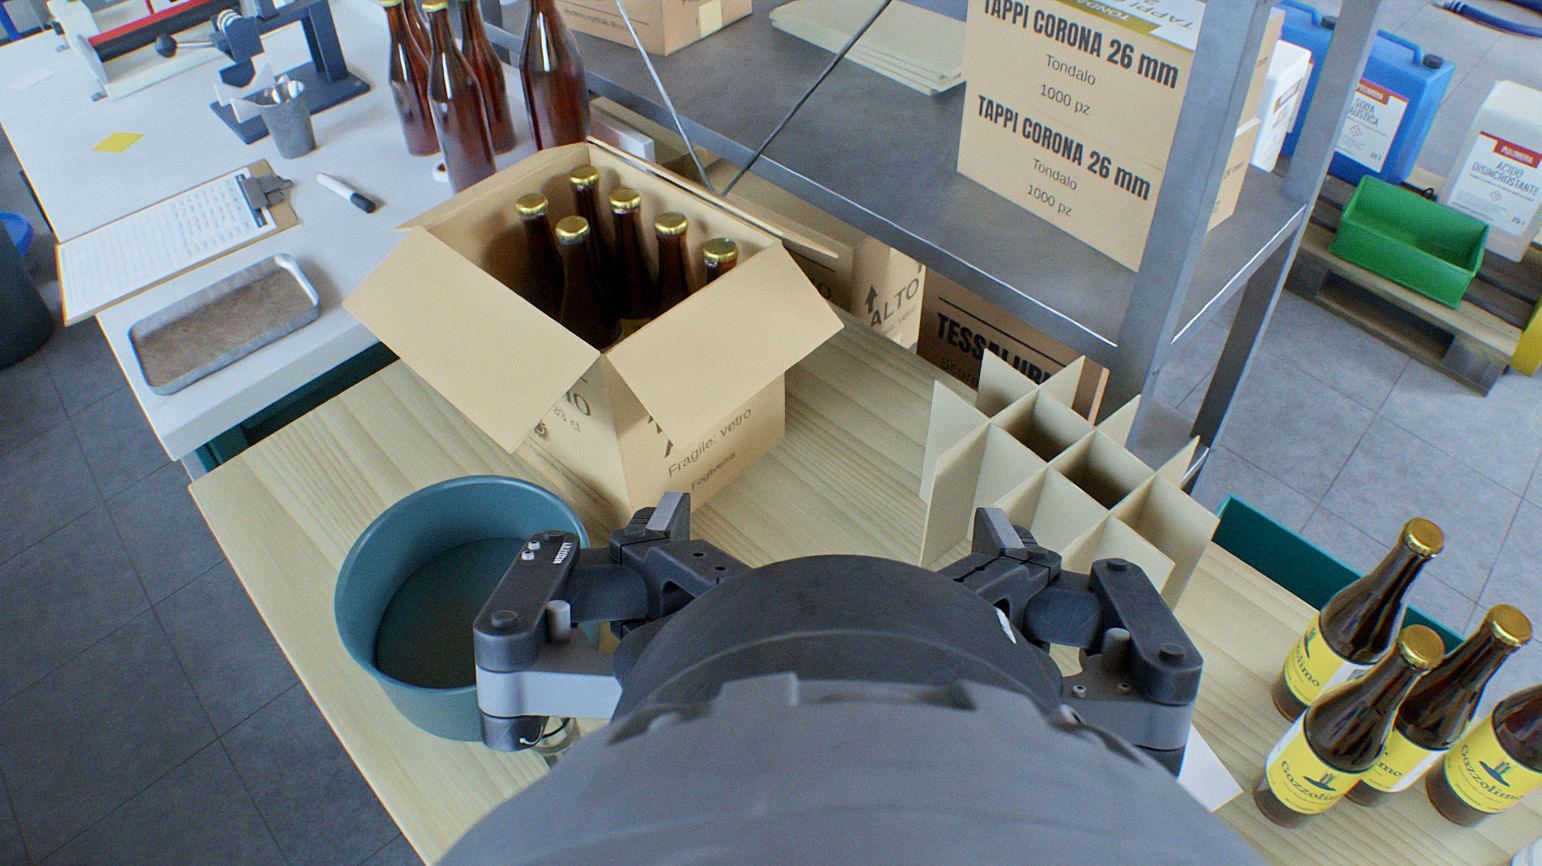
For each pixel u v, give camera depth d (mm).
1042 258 964
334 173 1276
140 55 1581
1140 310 824
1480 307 2270
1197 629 801
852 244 1230
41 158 1376
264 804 1529
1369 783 652
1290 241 1085
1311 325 2405
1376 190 2468
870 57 1265
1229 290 949
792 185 1098
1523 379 2250
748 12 1411
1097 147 909
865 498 915
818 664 109
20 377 2345
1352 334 2379
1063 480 730
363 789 1559
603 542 882
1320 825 668
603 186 947
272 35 1670
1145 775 73
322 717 1656
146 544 1936
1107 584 205
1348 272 2342
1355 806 676
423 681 760
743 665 113
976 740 70
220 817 1506
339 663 788
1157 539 761
